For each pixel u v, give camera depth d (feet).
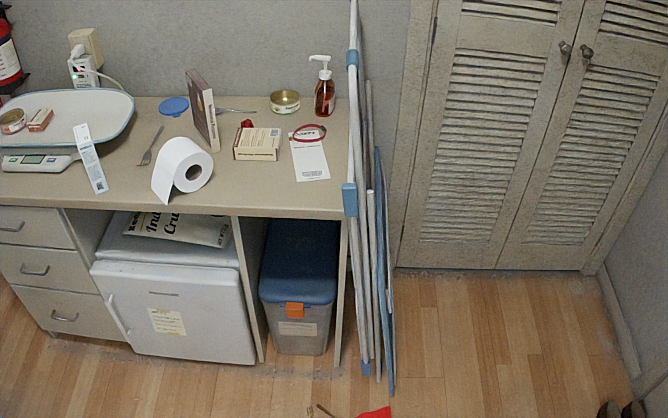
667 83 4.225
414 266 6.400
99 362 5.280
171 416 4.871
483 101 4.605
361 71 4.233
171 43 4.252
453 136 4.947
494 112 4.731
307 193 3.629
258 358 5.465
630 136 4.781
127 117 4.033
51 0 3.874
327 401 5.100
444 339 5.689
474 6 3.929
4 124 3.808
